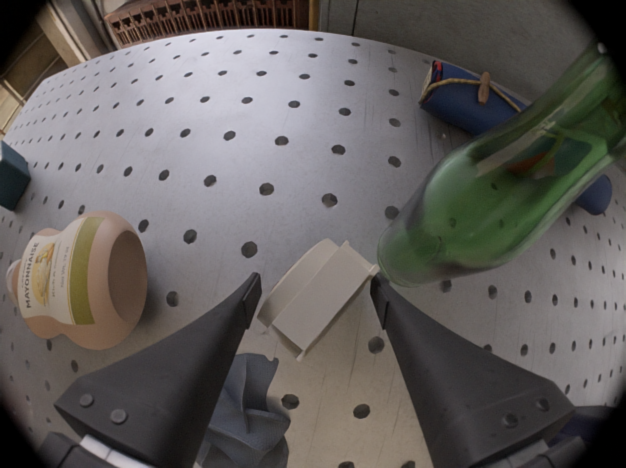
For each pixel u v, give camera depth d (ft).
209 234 0.579
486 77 0.508
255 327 0.515
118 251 0.402
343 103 0.722
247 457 0.382
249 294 0.345
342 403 0.463
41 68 3.073
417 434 0.430
